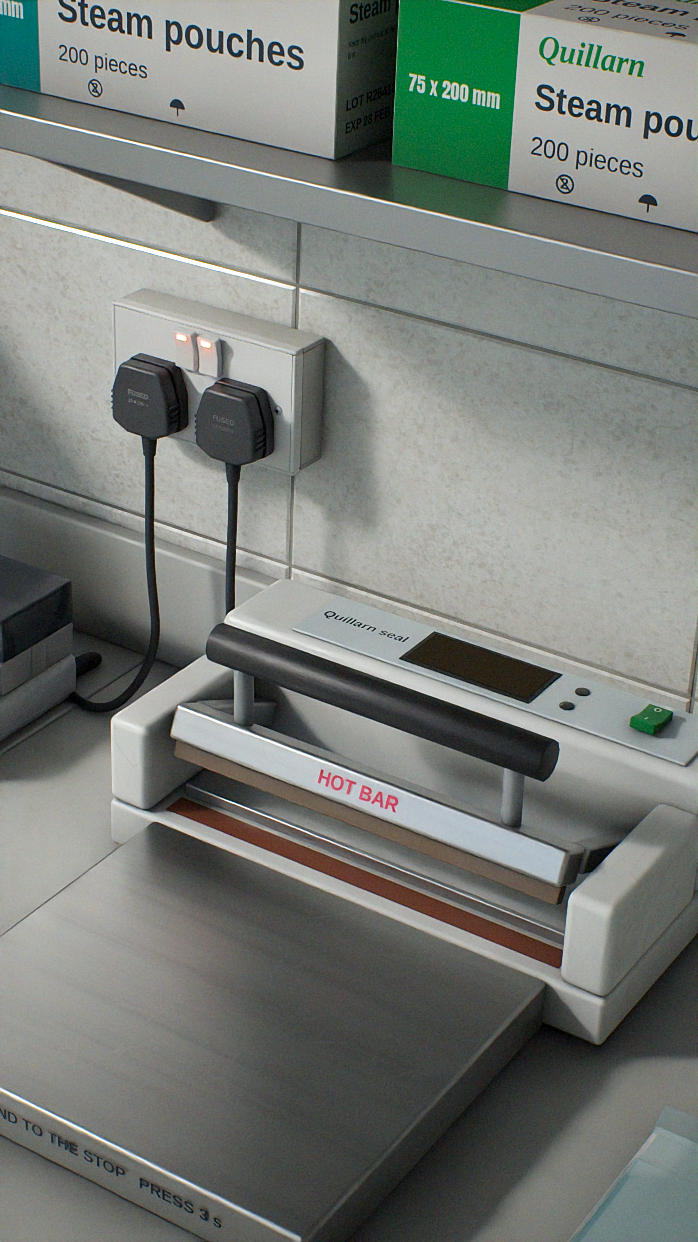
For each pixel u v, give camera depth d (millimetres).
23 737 1482
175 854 1298
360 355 1395
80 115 1152
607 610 1367
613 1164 1139
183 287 1452
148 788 1327
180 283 1452
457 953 1224
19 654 1463
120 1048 1143
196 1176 1063
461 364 1355
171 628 1557
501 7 1032
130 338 1446
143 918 1242
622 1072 1202
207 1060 1137
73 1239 1079
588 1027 1204
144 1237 1081
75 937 1224
